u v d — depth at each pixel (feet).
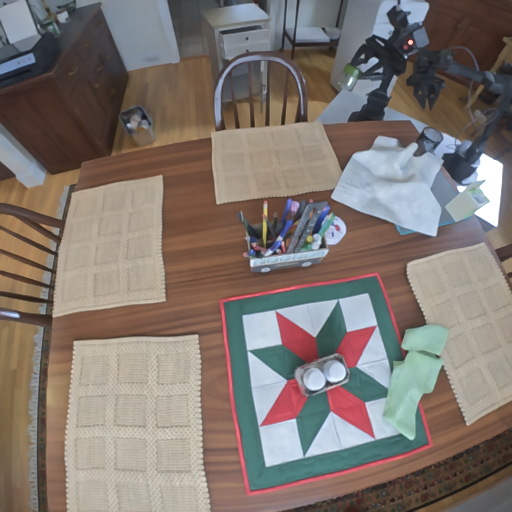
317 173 2.609
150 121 6.036
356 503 3.038
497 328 1.846
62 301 2.032
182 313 2.001
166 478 1.469
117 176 2.670
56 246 5.016
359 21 5.121
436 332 1.828
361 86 6.418
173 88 7.498
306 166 2.645
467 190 2.103
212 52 5.756
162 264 2.177
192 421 1.639
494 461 3.099
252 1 11.493
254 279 2.119
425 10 4.695
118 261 2.190
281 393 1.726
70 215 2.432
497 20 5.654
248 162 2.677
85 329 1.942
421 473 3.151
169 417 1.659
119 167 2.731
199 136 6.384
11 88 3.722
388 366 1.780
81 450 1.532
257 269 2.051
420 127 3.716
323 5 7.173
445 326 1.888
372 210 2.365
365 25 5.034
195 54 8.568
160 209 2.421
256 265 1.959
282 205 2.444
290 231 1.945
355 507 2.953
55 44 4.006
